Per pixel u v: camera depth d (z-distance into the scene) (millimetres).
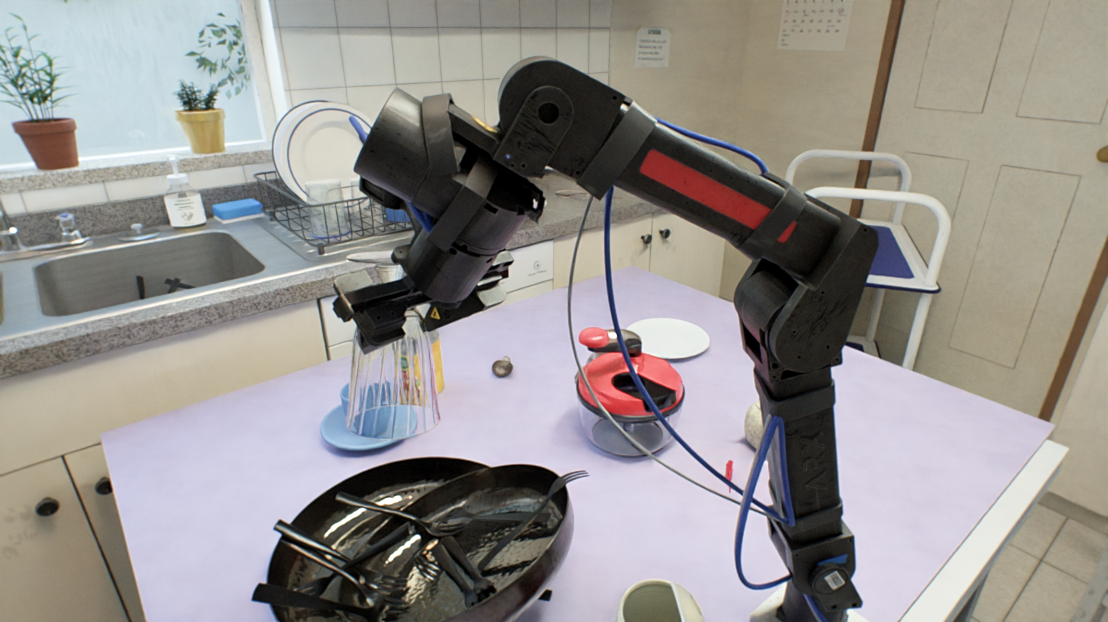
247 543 762
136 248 1378
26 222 1346
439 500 779
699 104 2679
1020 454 925
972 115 2185
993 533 785
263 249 1337
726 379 1121
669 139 401
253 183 1614
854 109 2470
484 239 420
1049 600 1604
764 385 521
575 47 2156
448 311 548
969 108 2180
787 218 429
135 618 1194
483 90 1978
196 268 1465
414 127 382
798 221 434
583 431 975
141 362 1058
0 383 942
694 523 795
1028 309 2205
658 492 848
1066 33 1930
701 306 1414
